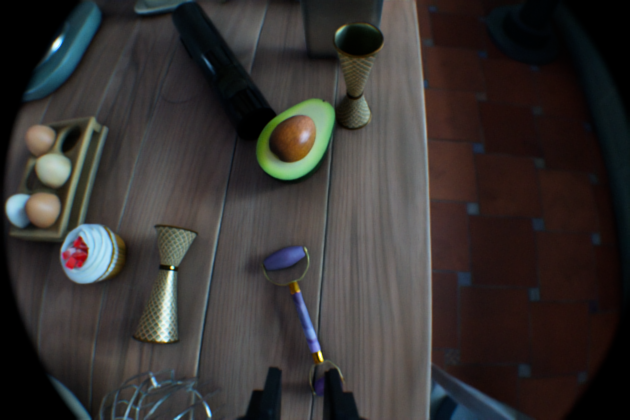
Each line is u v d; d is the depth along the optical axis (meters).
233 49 0.389
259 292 0.288
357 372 0.261
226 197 0.322
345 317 0.276
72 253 0.263
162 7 0.411
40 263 0.311
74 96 0.389
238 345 0.274
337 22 0.318
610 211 1.185
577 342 1.033
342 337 0.271
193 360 0.272
